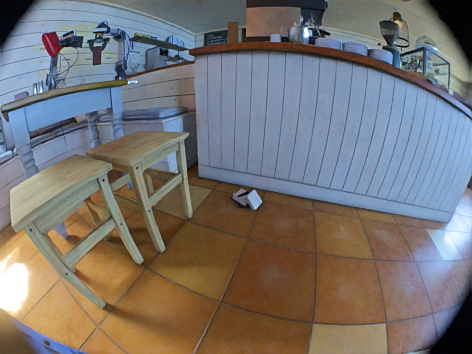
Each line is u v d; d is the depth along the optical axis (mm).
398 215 803
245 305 464
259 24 780
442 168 536
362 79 618
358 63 584
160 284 515
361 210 898
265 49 720
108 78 1593
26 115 318
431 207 662
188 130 1298
